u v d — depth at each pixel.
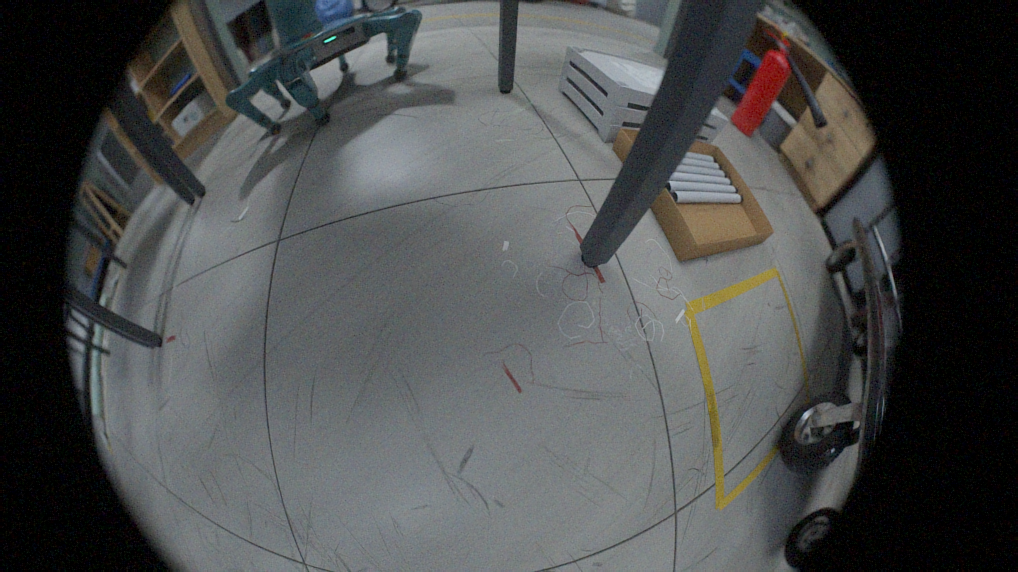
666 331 0.333
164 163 0.309
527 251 0.385
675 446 0.264
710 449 0.252
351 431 0.285
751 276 0.369
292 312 0.349
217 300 0.356
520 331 0.339
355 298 0.358
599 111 0.493
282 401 0.293
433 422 0.294
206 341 0.320
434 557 0.214
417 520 0.238
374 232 0.403
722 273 0.371
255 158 0.543
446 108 0.551
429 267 0.376
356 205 0.429
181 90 0.371
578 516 0.237
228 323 0.338
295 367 0.315
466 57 0.726
